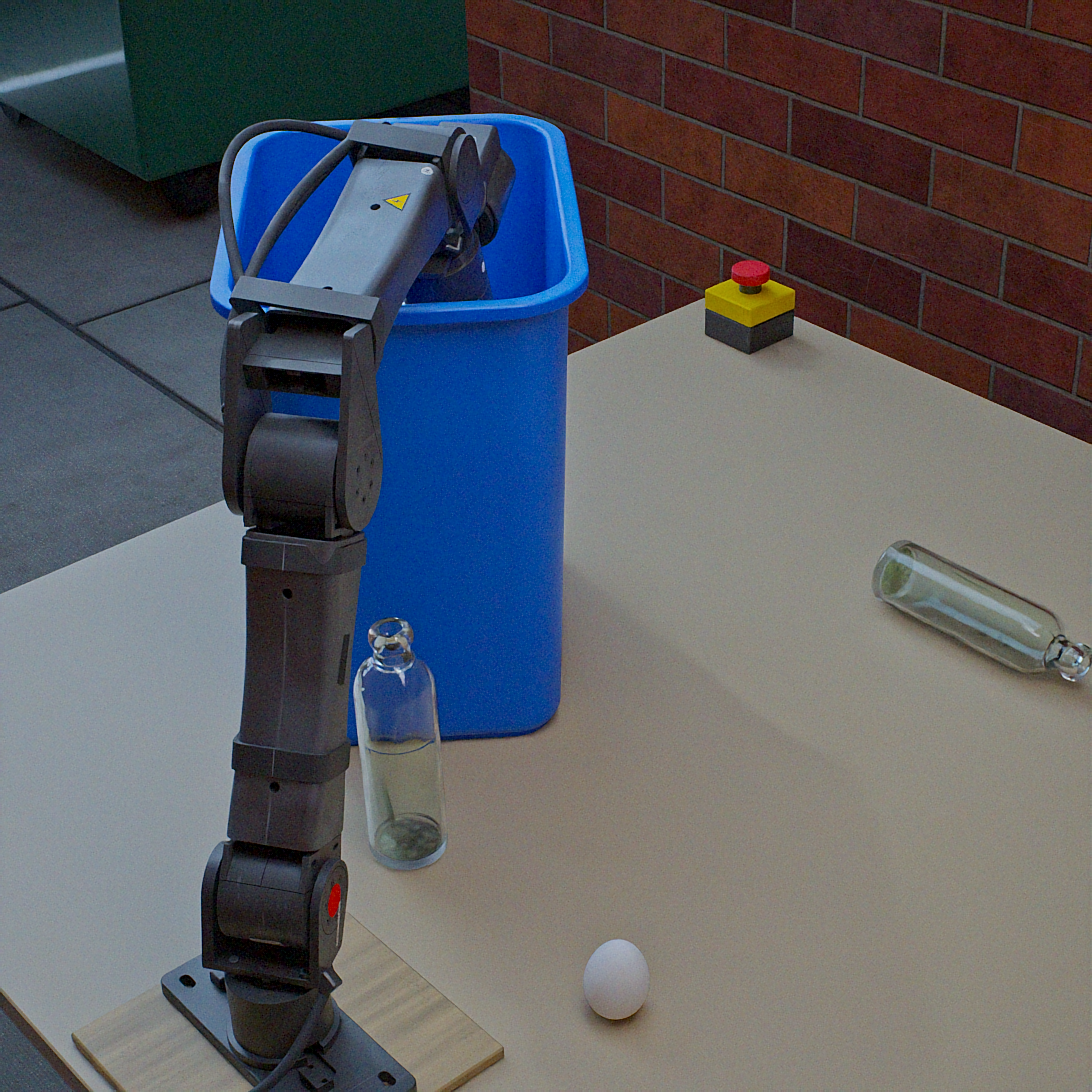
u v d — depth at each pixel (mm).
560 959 1348
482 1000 1318
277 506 1170
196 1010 1290
